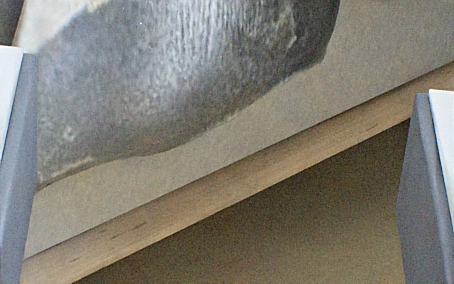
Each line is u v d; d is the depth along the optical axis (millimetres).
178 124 207
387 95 290
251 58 208
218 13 201
